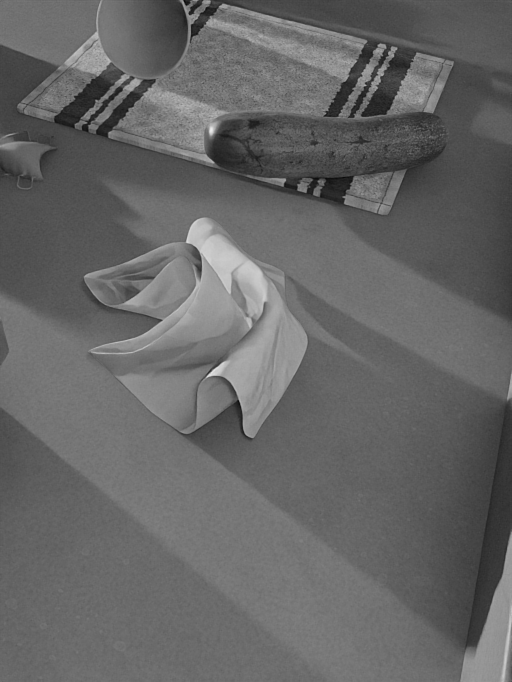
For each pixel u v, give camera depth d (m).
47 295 0.499
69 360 0.468
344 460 0.436
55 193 0.560
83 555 0.393
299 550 0.401
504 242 0.554
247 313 0.472
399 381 0.472
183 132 0.606
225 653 0.367
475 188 0.589
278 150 0.542
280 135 0.540
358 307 0.508
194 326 0.411
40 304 0.494
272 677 0.361
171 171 0.582
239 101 0.634
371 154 0.557
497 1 0.770
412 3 0.758
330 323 0.498
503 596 0.328
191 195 0.566
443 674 0.367
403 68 0.679
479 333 0.499
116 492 0.416
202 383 0.400
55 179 0.569
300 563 0.397
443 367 0.481
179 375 0.449
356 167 0.561
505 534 0.359
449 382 0.474
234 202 0.564
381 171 0.572
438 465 0.437
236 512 0.412
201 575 0.390
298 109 0.633
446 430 0.452
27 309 0.491
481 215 0.570
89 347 0.475
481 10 0.757
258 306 0.450
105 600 0.379
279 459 0.434
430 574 0.397
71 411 0.446
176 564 0.393
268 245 0.539
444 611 0.385
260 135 0.539
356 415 0.455
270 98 0.639
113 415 0.446
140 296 0.430
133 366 0.424
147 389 0.446
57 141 0.596
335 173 0.562
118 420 0.444
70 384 0.457
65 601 0.378
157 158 0.590
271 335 0.408
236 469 0.428
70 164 0.581
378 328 0.497
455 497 0.425
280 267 0.526
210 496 0.417
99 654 0.364
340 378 0.471
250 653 0.368
